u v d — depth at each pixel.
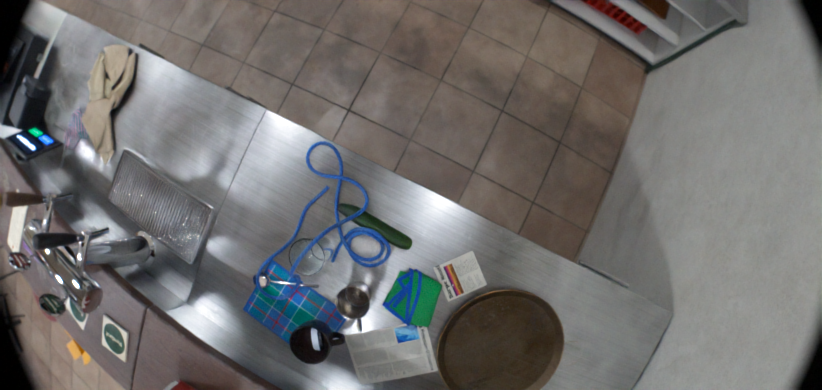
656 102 1.628
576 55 1.842
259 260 0.922
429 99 1.835
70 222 0.825
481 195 1.826
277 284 0.917
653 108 1.642
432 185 1.827
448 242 0.923
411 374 0.915
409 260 0.922
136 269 0.893
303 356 0.848
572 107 1.836
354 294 0.919
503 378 0.913
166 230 0.897
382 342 0.917
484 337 0.916
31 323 1.799
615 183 1.773
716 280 0.819
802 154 0.602
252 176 0.926
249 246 0.922
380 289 0.921
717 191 0.964
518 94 1.836
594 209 1.826
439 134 1.832
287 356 0.917
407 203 0.925
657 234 1.233
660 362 0.888
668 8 1.432
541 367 0.914
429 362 0.916
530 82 1.838
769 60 0.805
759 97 0.843
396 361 0.916
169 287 0.919
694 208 1.063
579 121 1.834
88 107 0.914
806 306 0.454
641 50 1.725
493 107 1.835
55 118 0.929
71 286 0.524
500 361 0.914
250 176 0.926
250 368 0.814
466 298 0.921
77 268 0.549
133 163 0.900
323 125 1.832
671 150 1.350
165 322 0.702
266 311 0.915
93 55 0.934
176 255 0.921
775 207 0.671
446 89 1.836
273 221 0.924
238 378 0.697
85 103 0.930
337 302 0.836
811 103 0.584
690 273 0.952
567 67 1.840
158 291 0.874
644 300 0.921
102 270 0.701
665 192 1.288
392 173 0.927
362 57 1.839
